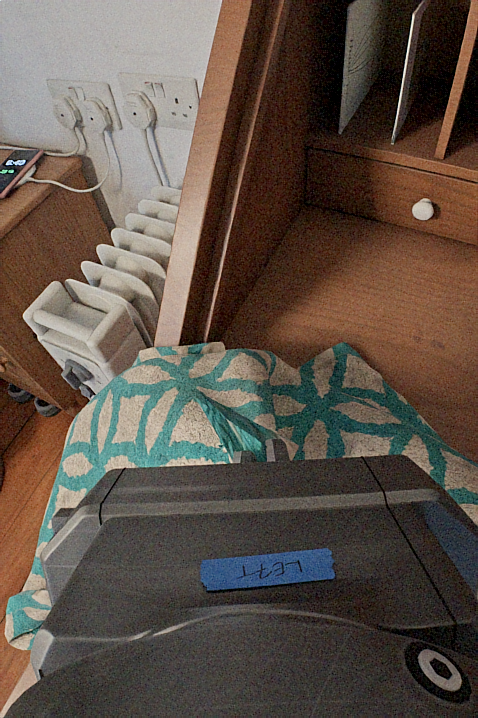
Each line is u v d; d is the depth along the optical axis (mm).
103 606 73
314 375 309
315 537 91
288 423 271
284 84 296
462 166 329
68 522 106
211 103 241
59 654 65
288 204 391
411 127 368
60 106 710
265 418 207
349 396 277
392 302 353
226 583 78
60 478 283
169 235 684
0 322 767
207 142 246
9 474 1085
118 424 253
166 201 746
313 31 310
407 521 94
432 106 389
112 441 253
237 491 109
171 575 81
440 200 362
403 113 356
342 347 320
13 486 1065
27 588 238
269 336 344
